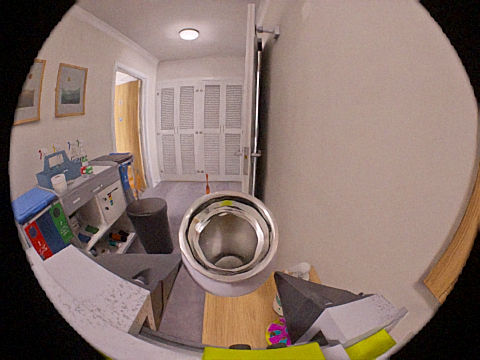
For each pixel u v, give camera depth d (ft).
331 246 1.240
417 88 0.416
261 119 4.964
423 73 0.343
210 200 0.273
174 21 3.874
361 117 0.923
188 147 9.647
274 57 3.105
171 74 8.133
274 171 3.436
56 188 1.461
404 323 0.234
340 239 1.126
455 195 0.243
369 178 0.872
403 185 0.584
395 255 0.545
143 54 5.896
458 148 0.231
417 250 0.403
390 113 0.652
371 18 0.519
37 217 0.783
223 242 0.616
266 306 0.987
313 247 1.576
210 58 8.108
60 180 1.549
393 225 0.619
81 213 2.596
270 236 0.237
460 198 0.212
